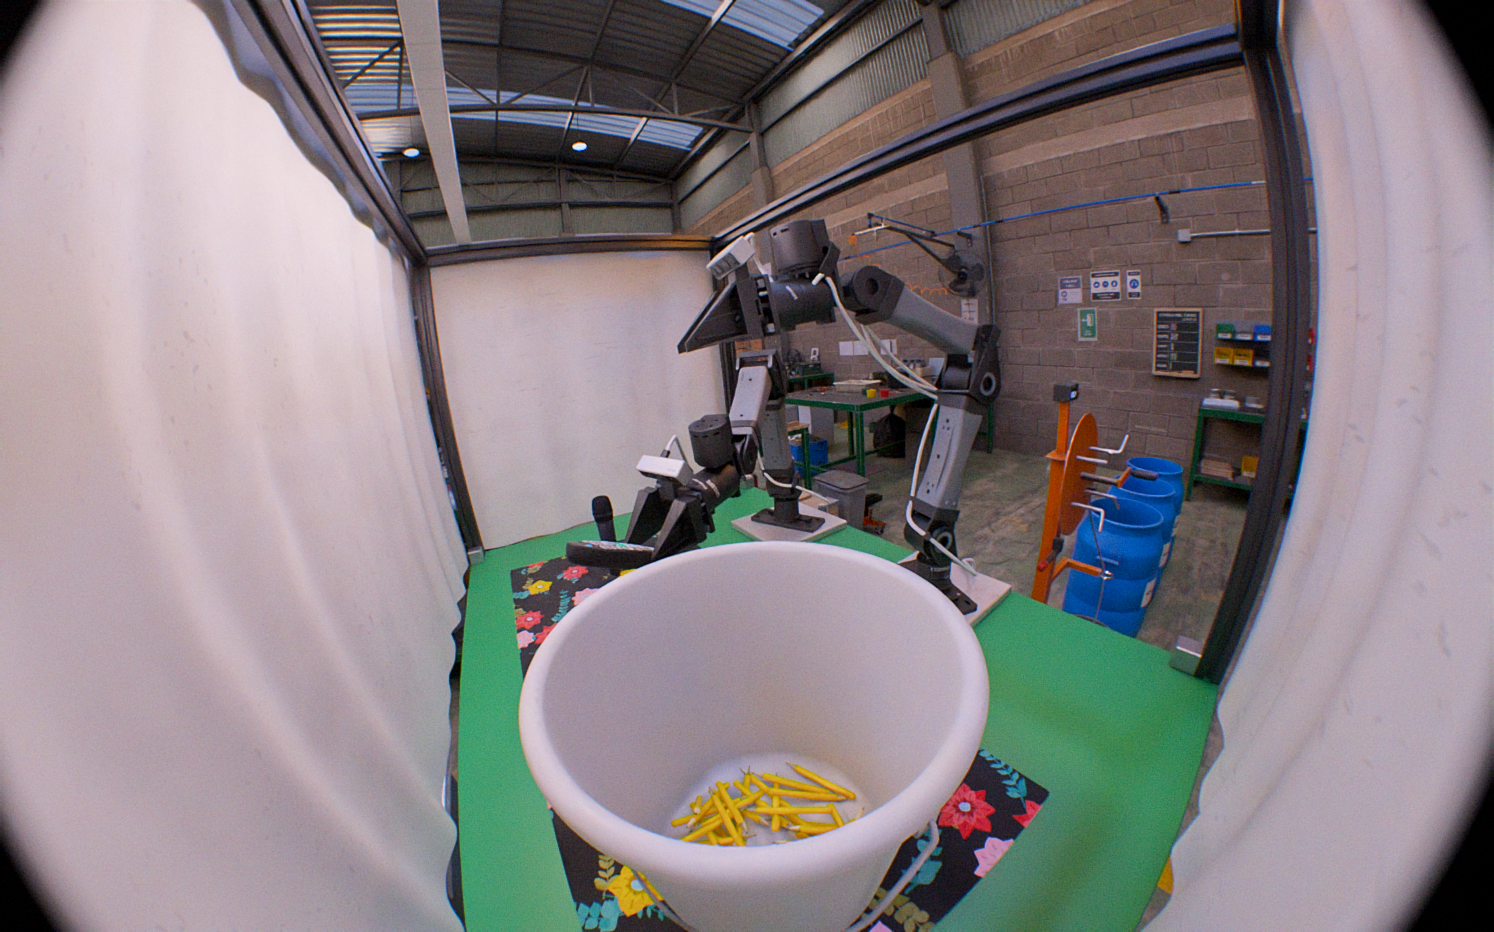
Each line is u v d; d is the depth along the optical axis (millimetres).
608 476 1269
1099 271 3131
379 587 415
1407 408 74
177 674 100
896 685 314
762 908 163
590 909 264
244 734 128
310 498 299
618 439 1266
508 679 593
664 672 375
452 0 3489
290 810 135
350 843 167
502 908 255
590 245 1077
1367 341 117
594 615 317
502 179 8359
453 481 995
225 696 125
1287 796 86
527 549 1096
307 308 333
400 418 651
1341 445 156
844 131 5343
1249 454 2230
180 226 130
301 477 289
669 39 5075
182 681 102
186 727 95
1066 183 3129
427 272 878
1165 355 2763
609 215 9831
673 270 1267
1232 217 1948
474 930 228
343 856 155
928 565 669
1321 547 165
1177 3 1543
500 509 1112
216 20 105
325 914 117
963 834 298
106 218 73
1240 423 2272
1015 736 395
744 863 122
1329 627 118
